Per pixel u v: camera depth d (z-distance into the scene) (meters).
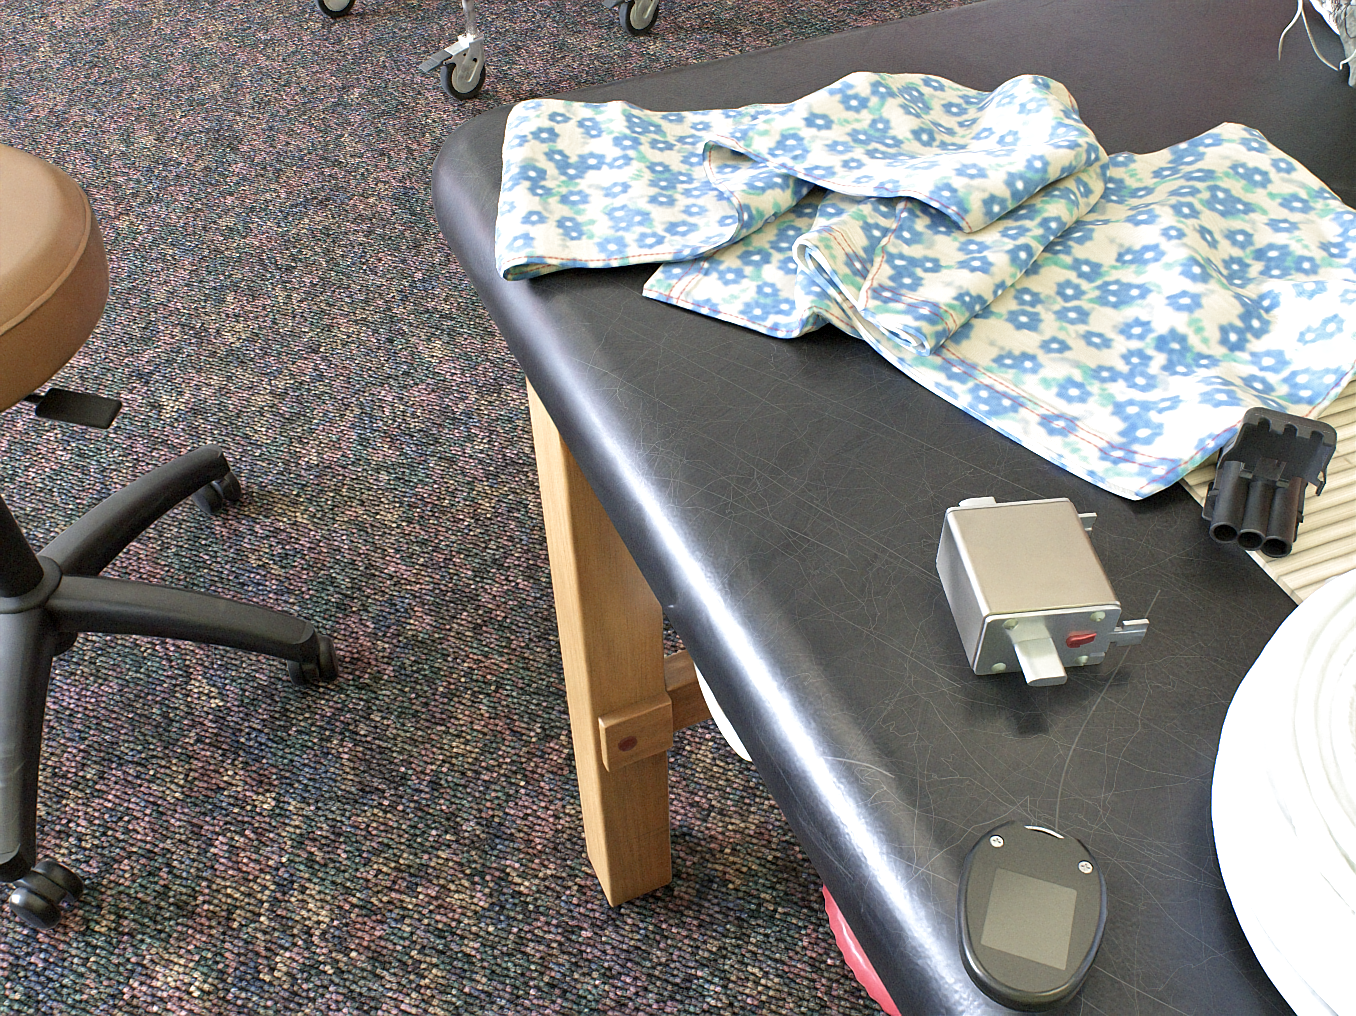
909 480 0.469
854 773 0.385
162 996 1.098
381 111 2.297
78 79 2.407
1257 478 0.441
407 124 2.259
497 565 1.468
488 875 1.179
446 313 1.835
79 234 0.998
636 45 2.487
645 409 0.506
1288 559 0.432
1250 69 0.711
